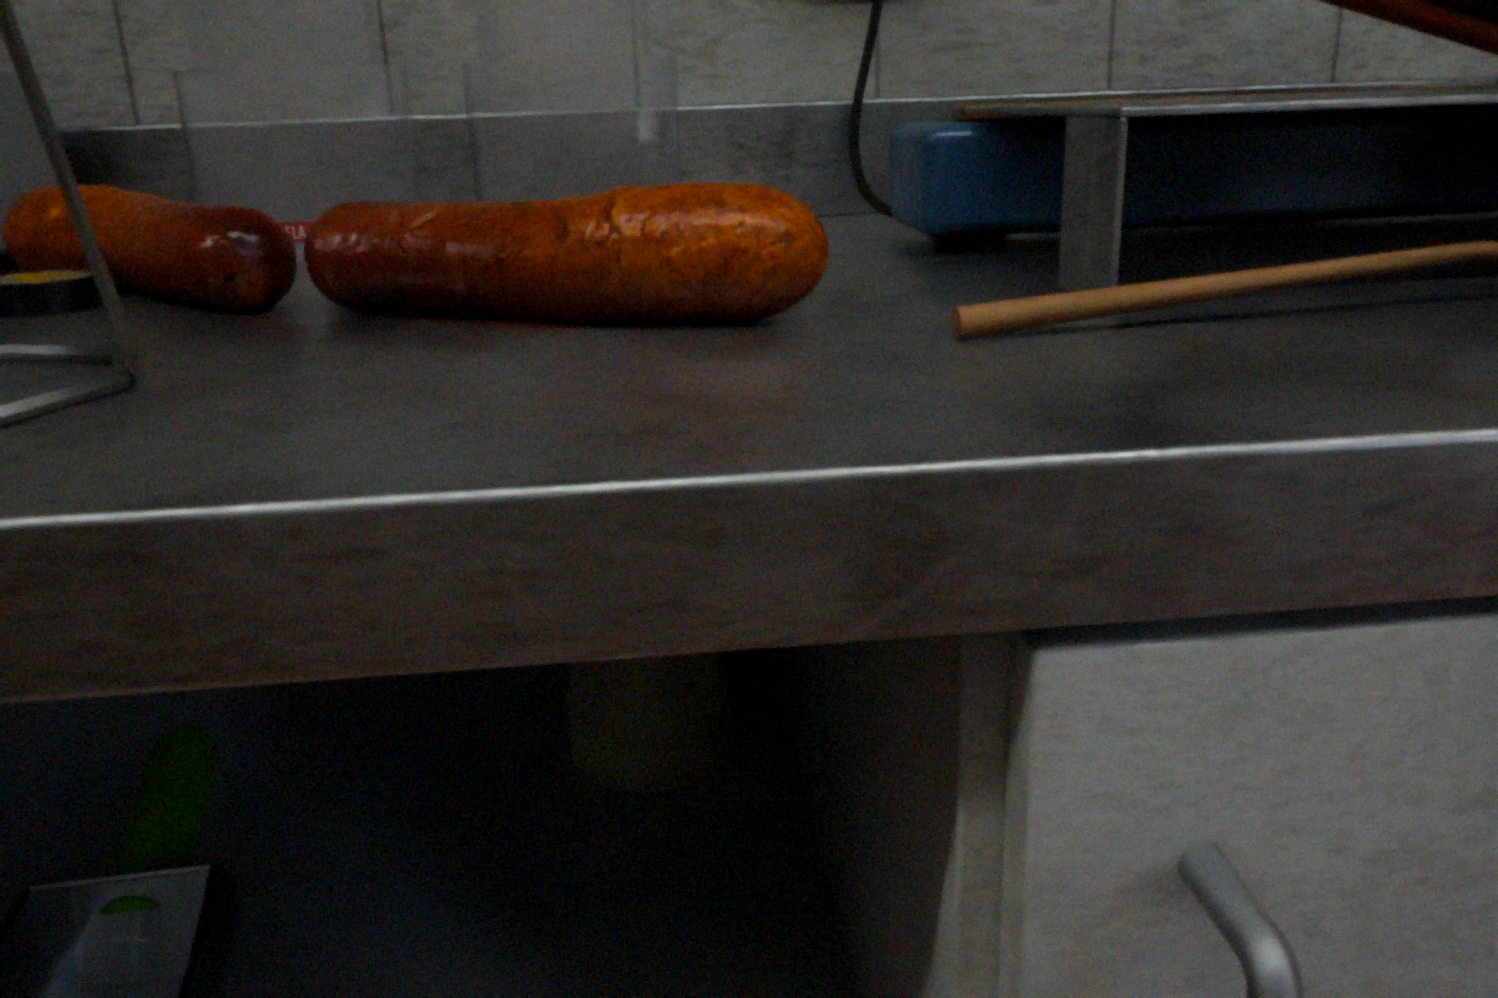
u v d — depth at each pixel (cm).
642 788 63.4
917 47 73.8
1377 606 27.4
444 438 27.0
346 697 75.2
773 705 72.3
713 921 53.4
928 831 32.8
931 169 53.1
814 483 23.9
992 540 24.6
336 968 51.3
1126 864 27.9
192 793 54.9
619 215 37.9
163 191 71.0
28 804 64.6
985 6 73.4
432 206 41.7
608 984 49.8
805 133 73.4
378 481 24.0
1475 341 33.2
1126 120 37.5
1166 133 53.4
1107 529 24.8
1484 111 54.7
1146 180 54.0
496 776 65.7
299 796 64.4
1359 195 55.1
